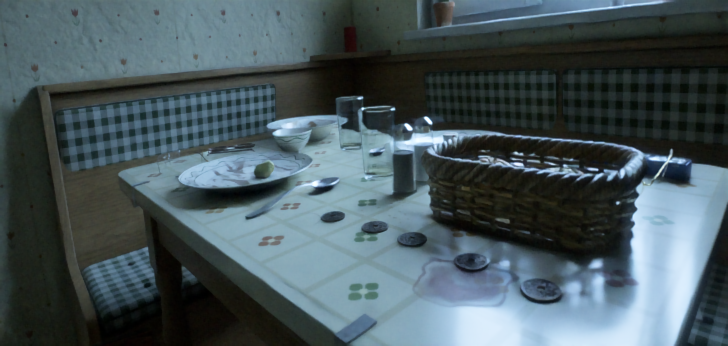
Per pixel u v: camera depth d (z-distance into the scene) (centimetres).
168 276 98.1
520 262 42.5
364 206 62.4
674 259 40.2
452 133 92.6
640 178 42.5
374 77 203.1
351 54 190.8
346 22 211.3
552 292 36.2
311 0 195.5
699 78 106.4
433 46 177.0
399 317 35.2
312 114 198.3
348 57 191.1
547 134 142.1
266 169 78.1
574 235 42.2
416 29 182.7
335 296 39.1
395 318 35.1
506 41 151.6
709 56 105.5
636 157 45.9
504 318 33.8
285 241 52.1
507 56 149.5
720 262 109.4
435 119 178.2
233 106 168.7
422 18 183.8
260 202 67.7
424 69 179.1
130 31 143.6
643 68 116.1
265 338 57.5
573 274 39.3
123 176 92.9
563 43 132.2
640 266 39.5
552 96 137.9
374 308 36.7
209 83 162.5
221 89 164.5
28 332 129.6
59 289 134.8
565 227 42.8
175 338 100.5
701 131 108.7
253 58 177.5
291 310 38.8
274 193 72.0
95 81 133.5
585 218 41.4
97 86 133.9
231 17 169.1
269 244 51.6
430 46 178.2
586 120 131.2
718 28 105.2
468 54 159.0
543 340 30.8
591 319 32.6
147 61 148.4
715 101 104.9
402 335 32.8
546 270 40.5
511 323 33.1
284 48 187.6
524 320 33.3
